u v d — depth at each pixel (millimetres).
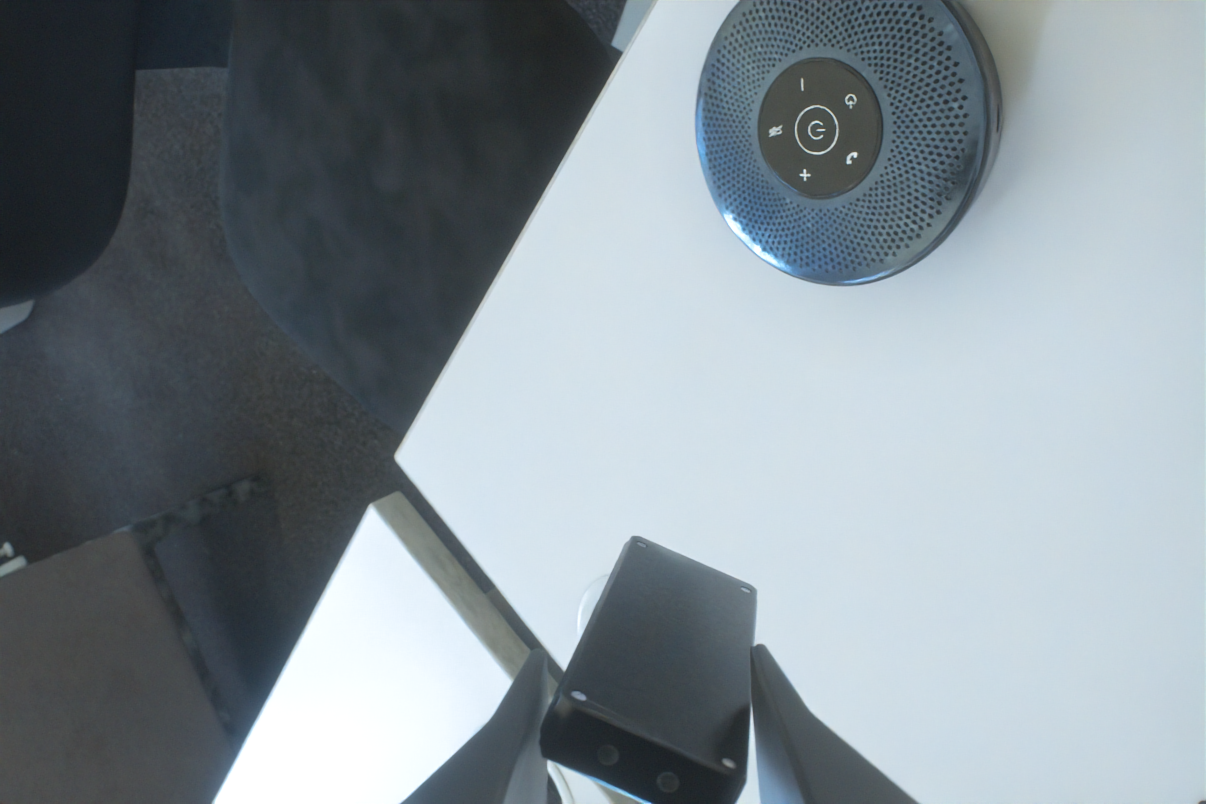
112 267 2345
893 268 413
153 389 2396
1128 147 378
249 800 976
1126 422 407
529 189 876
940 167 387
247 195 1109
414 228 964
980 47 375
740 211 445
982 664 476
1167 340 389
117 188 1070
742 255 489
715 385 521
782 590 533
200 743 1950
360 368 1074
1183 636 417
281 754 909
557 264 561
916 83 382
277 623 2364
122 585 1937
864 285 456
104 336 2465
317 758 871
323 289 1071
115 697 1875
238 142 1093
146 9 1073
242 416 2195
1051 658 455
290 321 1132
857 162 402
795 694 191
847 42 392
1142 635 427
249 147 1082
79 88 974
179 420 2364
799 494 509
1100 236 393
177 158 2061
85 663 1857
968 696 485
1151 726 436
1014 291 418
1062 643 449
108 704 1864
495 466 639
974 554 462
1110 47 372
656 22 481
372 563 737
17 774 1744
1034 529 442
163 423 2414
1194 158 367
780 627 541
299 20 976
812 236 426
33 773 1760
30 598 1831
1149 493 409
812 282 440
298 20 977
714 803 186
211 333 2174
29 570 1846
